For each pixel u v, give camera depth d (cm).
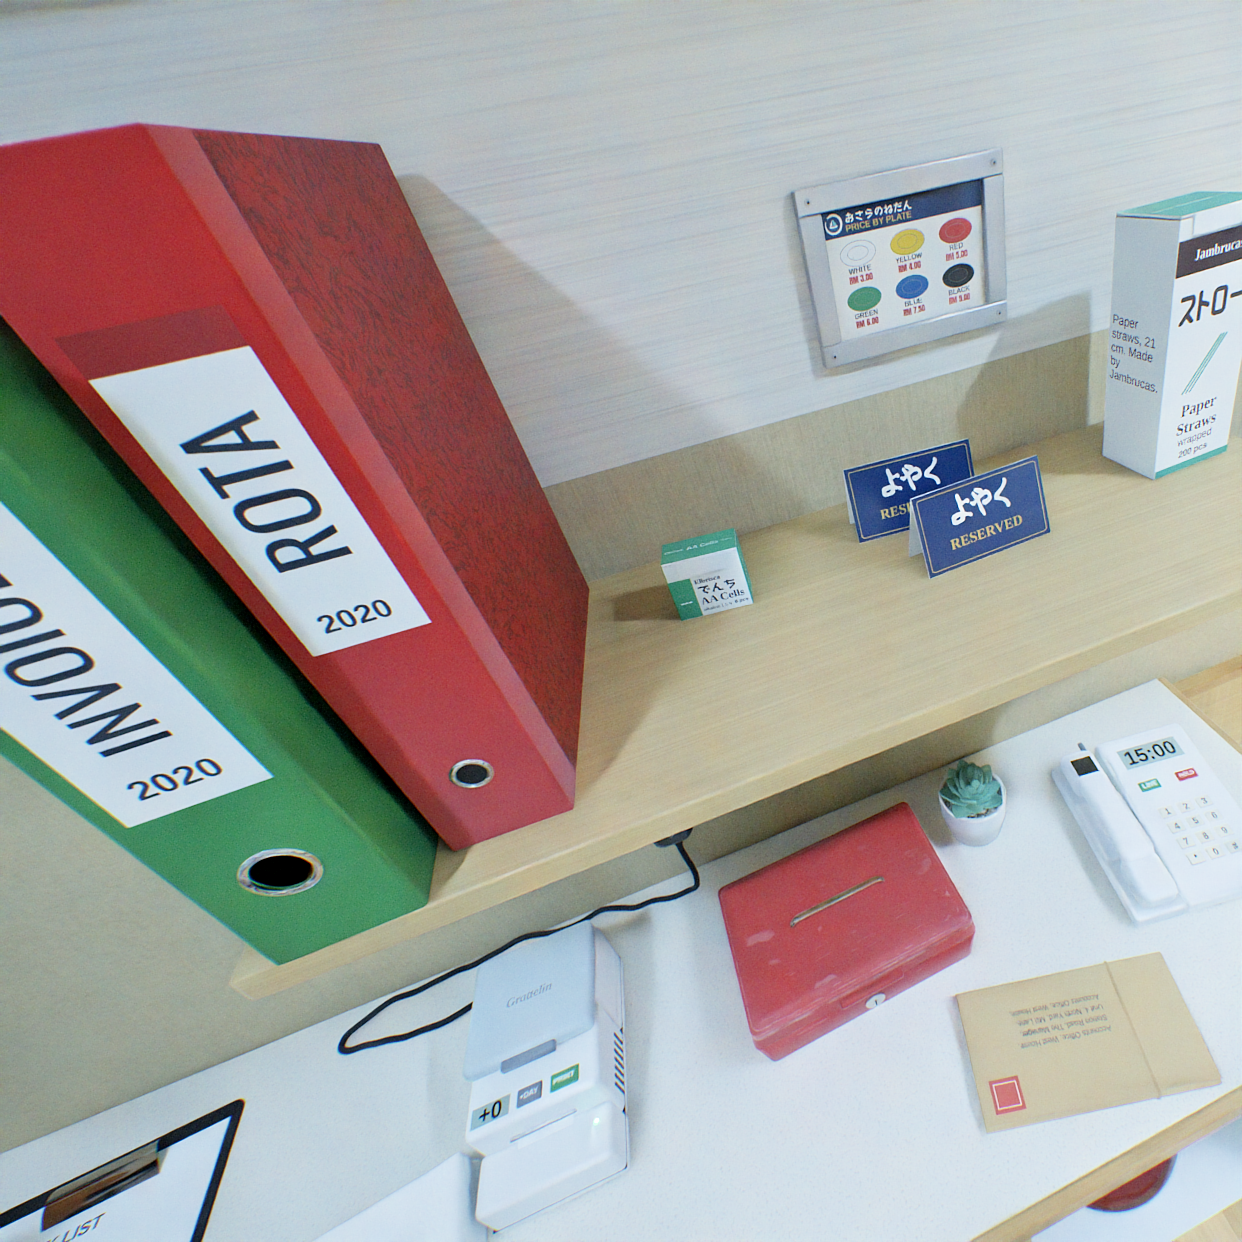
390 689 33.0
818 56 49.1
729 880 84.7
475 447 42.6
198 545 27.4
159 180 21.8
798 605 54.3
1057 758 92.1
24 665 24.6
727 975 75.1
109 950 64.9
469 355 47.0
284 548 28.4
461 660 33.4
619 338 53.8
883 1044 67.1
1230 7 57.3
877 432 65.7
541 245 49.0
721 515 64.3
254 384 25.2
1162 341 55.1
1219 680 103.7
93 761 27.1
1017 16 52.2
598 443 57.2
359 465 27.9
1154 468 61.1
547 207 48.0
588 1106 62.1
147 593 25.4
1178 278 52.0
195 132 23.7
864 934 68.4
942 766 94.8
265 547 28.1
